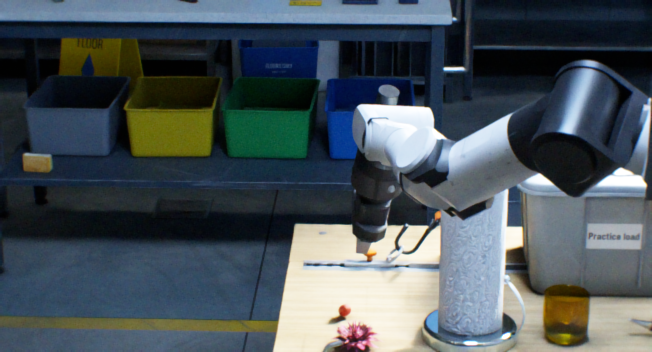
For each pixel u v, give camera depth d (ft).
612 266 9.022
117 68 20.590
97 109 16.292
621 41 22.367
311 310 8.937
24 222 17.621
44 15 15.111
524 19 23.692
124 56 21.198
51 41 23.022
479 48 22.143
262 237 17.162
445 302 8.415
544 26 23.255
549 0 23.790
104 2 15.486
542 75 23.606
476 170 6.776
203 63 24.317
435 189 6.968
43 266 16.370
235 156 16.476
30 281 15.984
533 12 23.866
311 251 9.807
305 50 20.578
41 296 15.615
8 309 15.311
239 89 17.492
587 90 6.394
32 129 16.449
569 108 6.327
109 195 18.482
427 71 17.428
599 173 6.314
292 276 9.419
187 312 15.235
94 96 17.610
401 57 23.373
